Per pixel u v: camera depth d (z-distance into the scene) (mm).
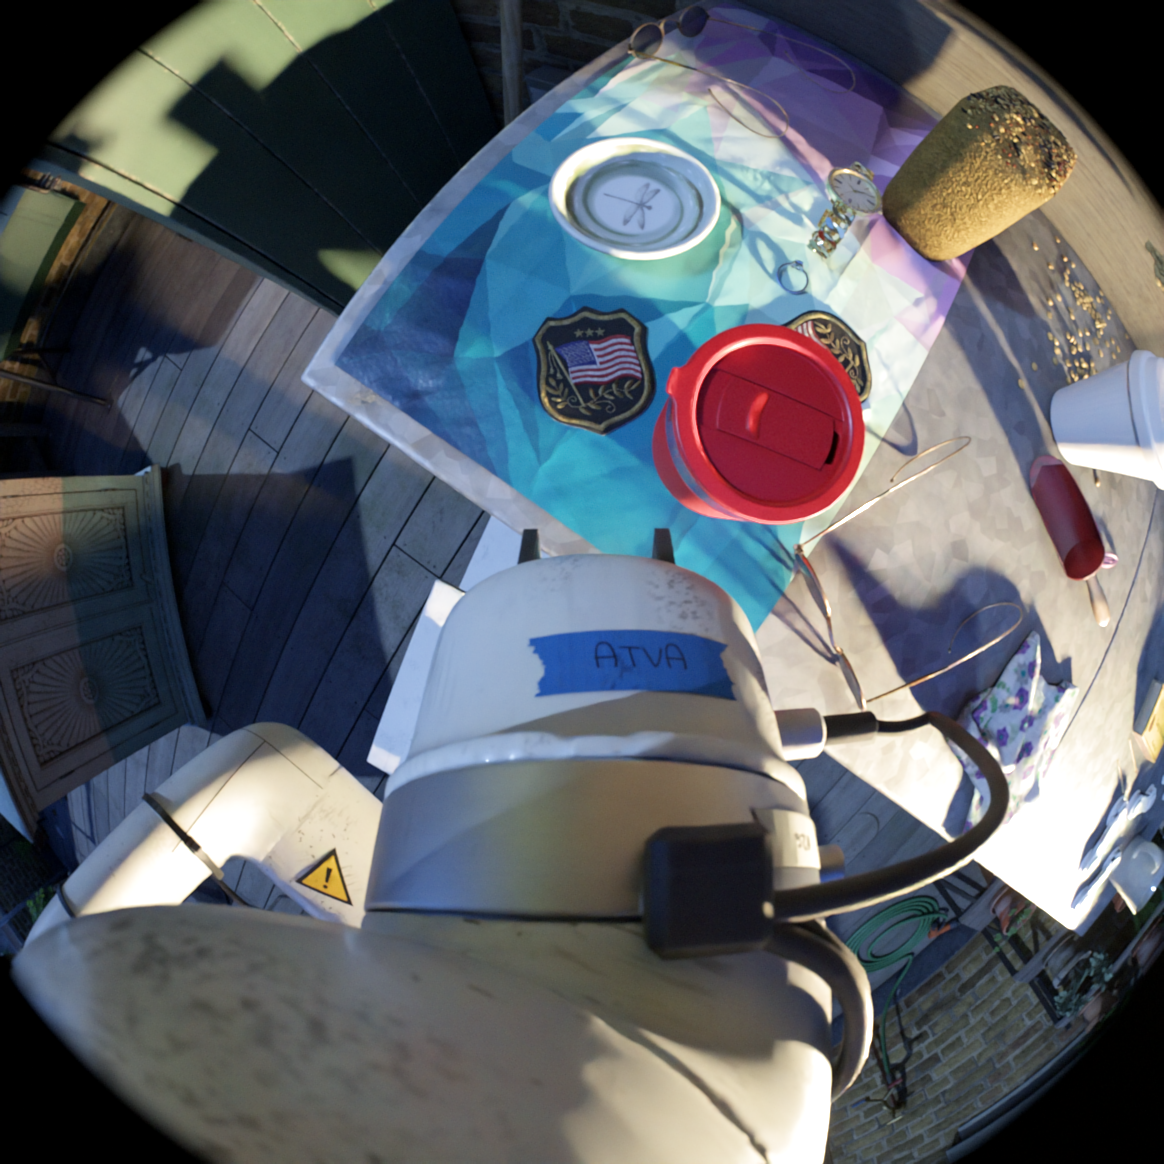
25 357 904
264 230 467
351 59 308
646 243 235
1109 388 154
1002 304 225
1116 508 236
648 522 269
